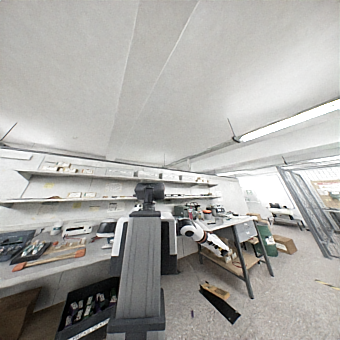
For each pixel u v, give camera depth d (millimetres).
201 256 1634
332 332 815
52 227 1023
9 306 698
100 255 626
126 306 310
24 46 982
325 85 1328
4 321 649
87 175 1175
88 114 1839
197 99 1534
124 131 1538
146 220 414
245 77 1239
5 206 886
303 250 1975
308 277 1344
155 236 392
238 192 3052
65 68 1156
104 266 1114
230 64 1114
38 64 1121
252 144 2924
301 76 1226
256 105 1636
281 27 863
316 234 1892
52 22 843
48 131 2361
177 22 550
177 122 2040
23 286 845
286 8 774
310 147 2063
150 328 284
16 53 1032
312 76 1226
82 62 1102
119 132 1565
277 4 758
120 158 4229
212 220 1421
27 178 1054
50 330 707
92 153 3694
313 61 1086
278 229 3102
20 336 677
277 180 4022
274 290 1163
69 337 610
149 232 398
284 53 1024
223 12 793
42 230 978
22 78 1260
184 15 528
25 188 1047
